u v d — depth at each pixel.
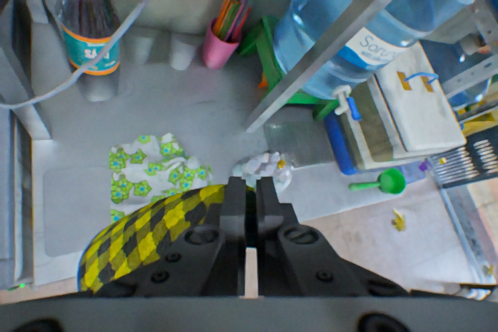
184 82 0.698
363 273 0.061
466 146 2.309
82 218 0.491
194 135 0.658
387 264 1.873
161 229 0.146
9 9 0.505
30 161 0.540
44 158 0.500
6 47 0.307
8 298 0.970
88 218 0.495
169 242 0.136
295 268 0.055
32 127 0.457
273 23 0.694
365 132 0.739
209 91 0.723
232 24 0.629
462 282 2.158
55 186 0.489
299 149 0.767
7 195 0.411
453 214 2.450
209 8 0.697
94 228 0.494
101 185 0.524
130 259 0.154
